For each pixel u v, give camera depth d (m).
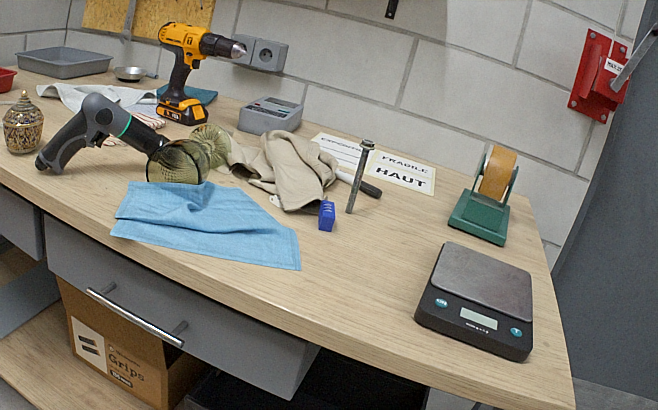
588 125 1.005
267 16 1.174
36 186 0.568
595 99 0.971
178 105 0.952
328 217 0.657
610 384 1.352
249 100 1.272
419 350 0.471
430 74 1.098
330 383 1.189
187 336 0.593
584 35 0.933
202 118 1.002
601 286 1.265
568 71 0.979
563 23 0.942
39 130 0.648
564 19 0.938
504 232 0.783
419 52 1.088
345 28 1.124
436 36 1.061
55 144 0.587
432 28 1.057
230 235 0.593
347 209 0.743
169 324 0.597
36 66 1.116
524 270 0.648
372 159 1.049
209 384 0.981
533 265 0.739
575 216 1.088
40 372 0.993
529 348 0.474
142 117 0.896
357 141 1.163
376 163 1.026
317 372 1.189
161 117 0.976
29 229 0.650
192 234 0.570
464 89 1.084
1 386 1.098
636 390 1.323
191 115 0.954
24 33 1.214
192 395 0.895
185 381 1.082
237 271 0.526
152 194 0.624
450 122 1.122
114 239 0.537
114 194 0.612
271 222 0.652
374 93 1.159
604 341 1.314
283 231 0.616
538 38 0.979
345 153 1.037
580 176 1.053
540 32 0.972
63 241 0.623
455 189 1.008
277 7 1.157
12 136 0.610
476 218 0.780
